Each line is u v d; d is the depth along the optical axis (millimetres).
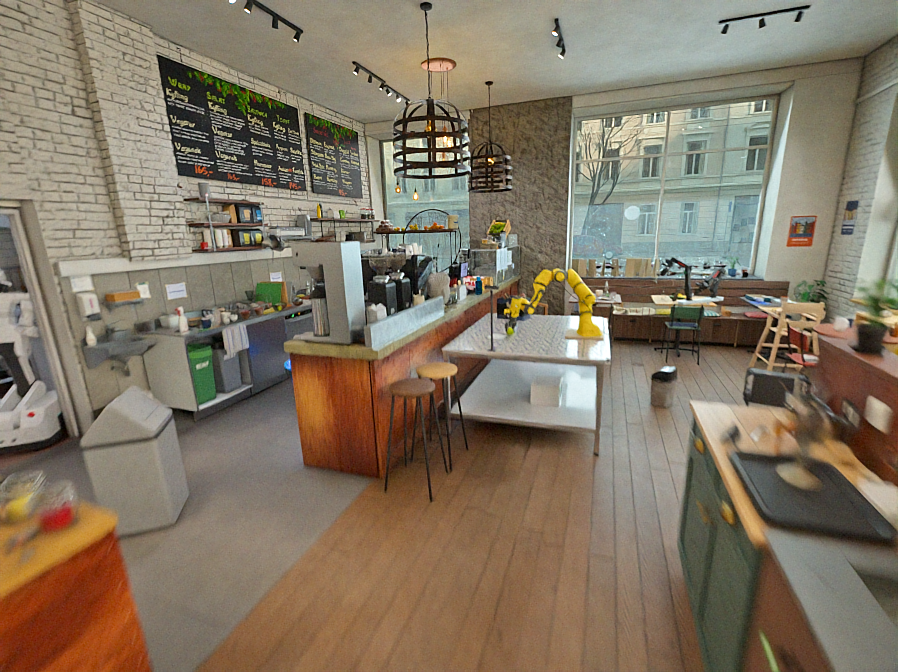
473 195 7284
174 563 2314
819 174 5626
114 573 1323
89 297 3635
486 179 5748
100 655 1298
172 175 4248
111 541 1309
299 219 6022
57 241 3491
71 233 3575
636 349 6111
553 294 7203
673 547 2323
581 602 1997
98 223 3758
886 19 4268
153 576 2228
